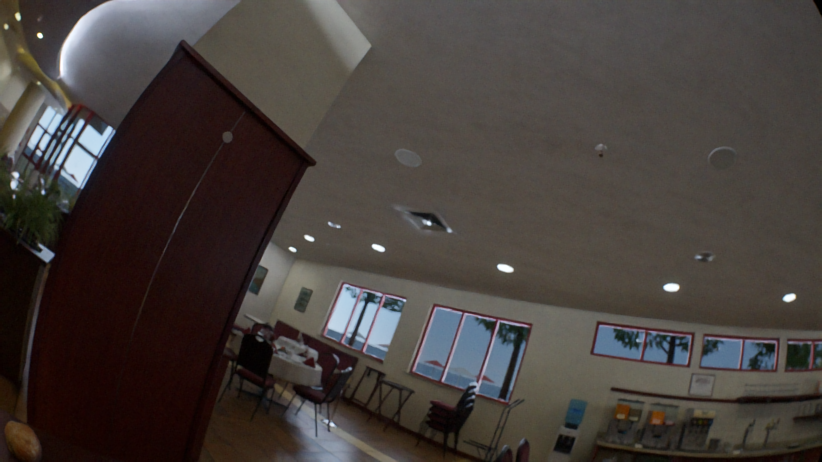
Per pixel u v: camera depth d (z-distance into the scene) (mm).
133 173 791
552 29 1207
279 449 2457
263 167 1208
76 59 2464
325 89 1485
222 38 1017
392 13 1445
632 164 1722
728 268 2025
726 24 639
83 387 607
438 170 2702
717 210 1591
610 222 2372
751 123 920
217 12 1646
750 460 1465
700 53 859
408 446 4244
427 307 6186
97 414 630
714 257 2022
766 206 1228
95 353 671
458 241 3927
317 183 3829
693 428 2507
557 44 1270
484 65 1577
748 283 2005
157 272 888
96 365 668
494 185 2596
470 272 4834
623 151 1671
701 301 2792
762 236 1448
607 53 1175
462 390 5104
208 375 1033
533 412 4254
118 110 3779
